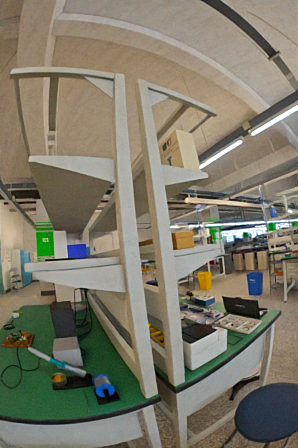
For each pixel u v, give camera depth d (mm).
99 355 614
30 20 649
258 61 1959
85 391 365
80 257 1327
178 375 401
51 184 538
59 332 687
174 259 489
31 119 2479
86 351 644
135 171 602
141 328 389
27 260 7454
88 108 3275
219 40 1695
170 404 520
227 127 4397
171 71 2532
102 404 312
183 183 707
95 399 331
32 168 411
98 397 337
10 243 6325
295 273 2085
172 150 688
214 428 428
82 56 1913
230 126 4340
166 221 479
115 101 483
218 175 8147
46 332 812
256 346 689
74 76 455
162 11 1211
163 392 579
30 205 8751
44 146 3435
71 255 1297
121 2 991
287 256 2228
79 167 415
